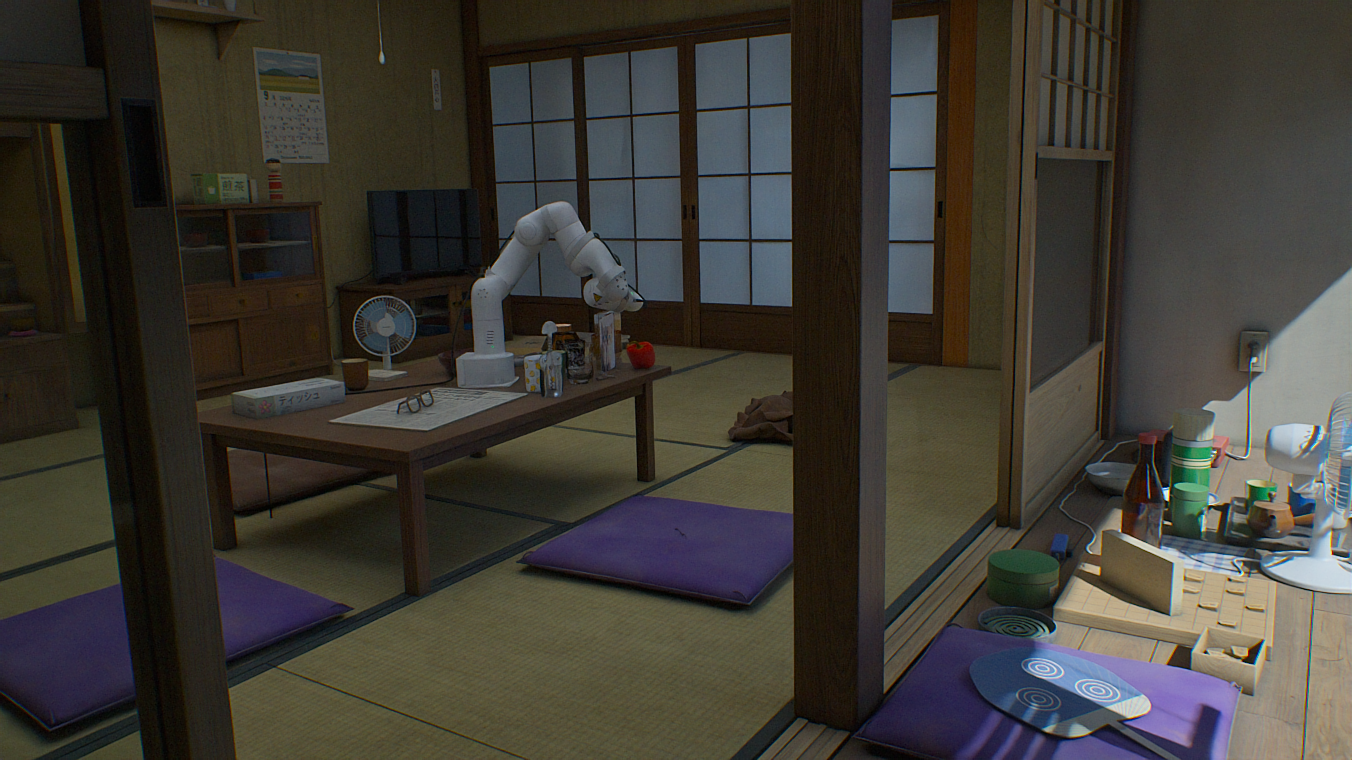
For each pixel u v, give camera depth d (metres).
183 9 4.206
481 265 5.733
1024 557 2.058
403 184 5.574
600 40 5.353
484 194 5.966
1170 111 3.092
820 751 1.511
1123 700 1.531
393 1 5.420
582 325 5.777
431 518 2.646
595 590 2.141
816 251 1.464
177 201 4.496
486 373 2.648
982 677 1.592
